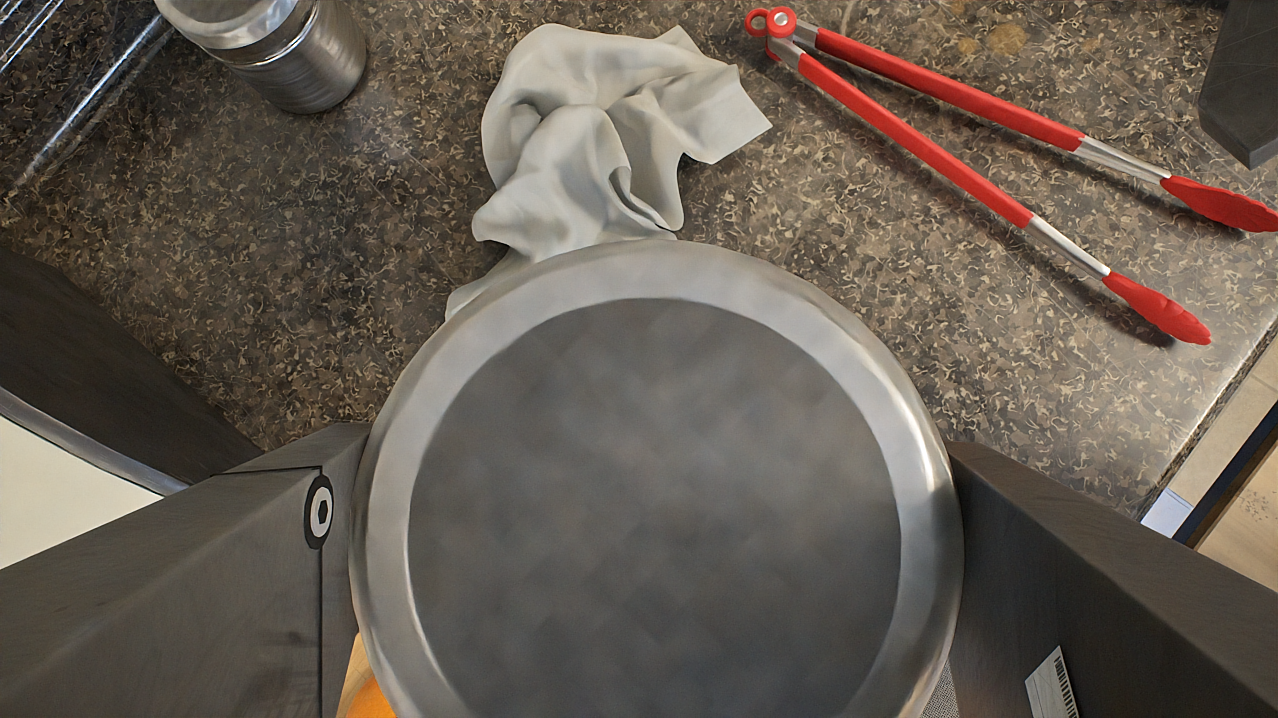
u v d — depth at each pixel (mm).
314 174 509
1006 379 441
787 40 462
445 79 509
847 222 465
